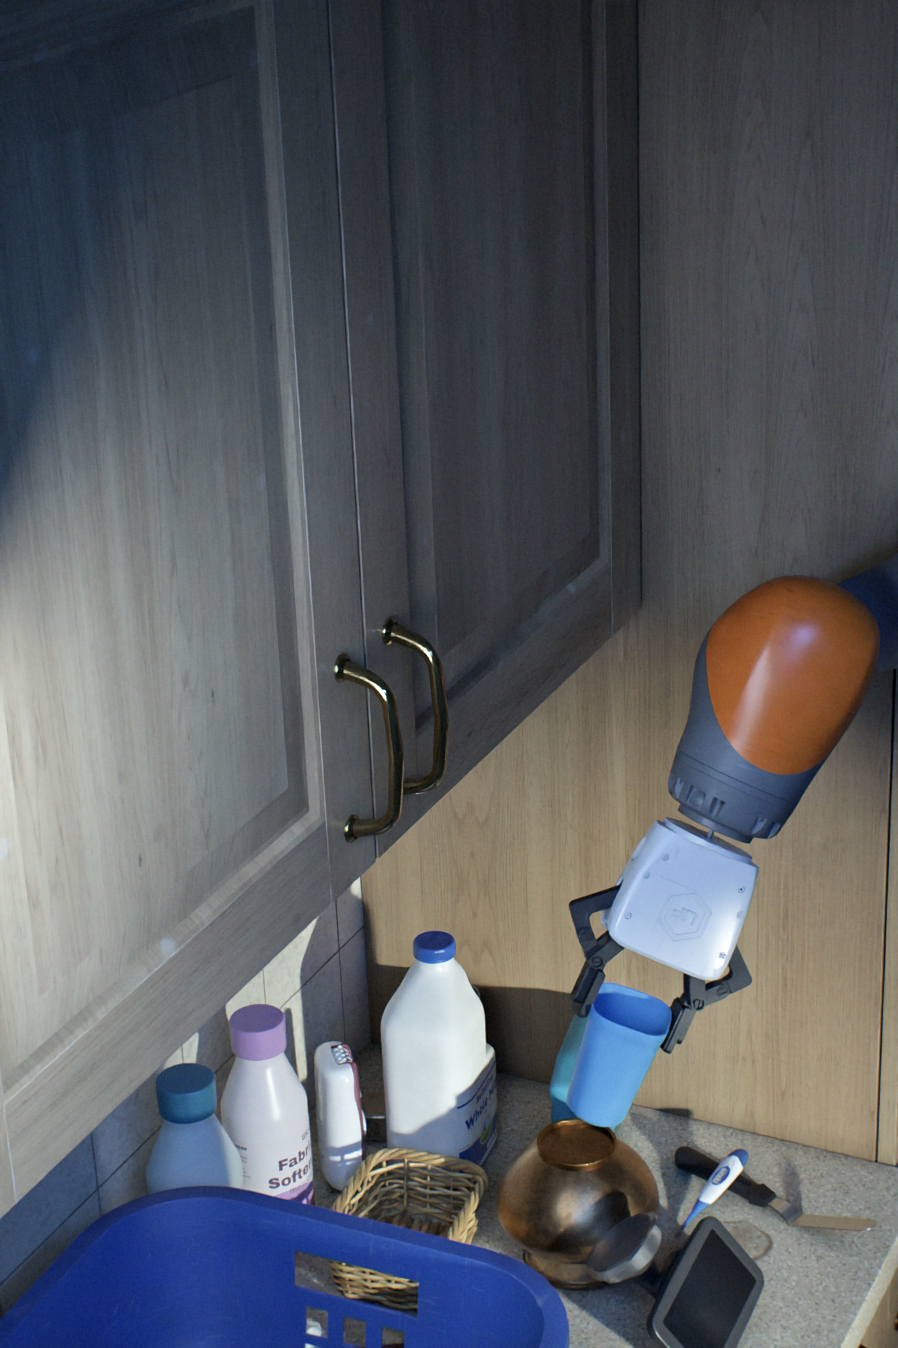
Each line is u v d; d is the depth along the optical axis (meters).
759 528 2.144
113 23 1.334
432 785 1.782
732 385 2.104
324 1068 2.279
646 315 2.116
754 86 1.994
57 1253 2.073
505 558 1.929
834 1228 2.214
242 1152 2.204
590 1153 2.166
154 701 1.476
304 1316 1.923
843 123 1.972
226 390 1.501
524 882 2.409
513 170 1.838
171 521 1.465
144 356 1.412
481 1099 2.327
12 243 1.281
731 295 2.073
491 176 1.804
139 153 1.377
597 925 2.388
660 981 2.379
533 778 2.356
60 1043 1.438
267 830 1.642
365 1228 1.887
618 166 2.023
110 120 1.346
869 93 1.953
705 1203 2.269
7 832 1.358
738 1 1.973
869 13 1.928
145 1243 1.925
